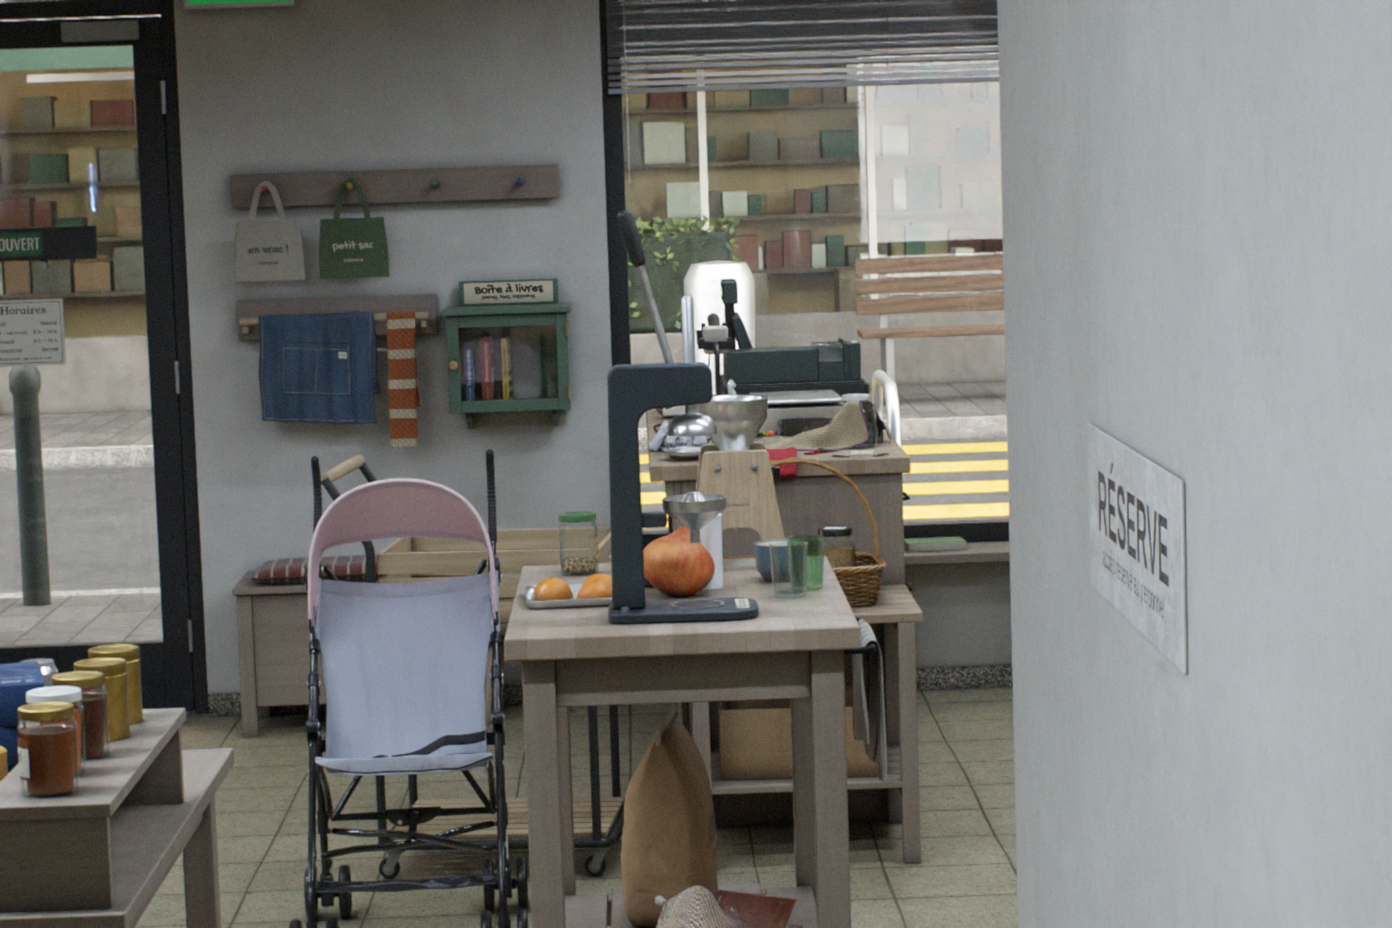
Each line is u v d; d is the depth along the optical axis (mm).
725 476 5919
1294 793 1072
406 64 9442
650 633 5246
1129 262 1389
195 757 5020
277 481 9563
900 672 7339
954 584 9648
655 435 8125
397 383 9397
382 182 9435
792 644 5251
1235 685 1173
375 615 7008
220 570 9586
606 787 8374
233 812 8210
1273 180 1071
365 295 9511
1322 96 991
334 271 9411
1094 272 1496
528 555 7275
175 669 9635
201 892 5035
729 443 5959
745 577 5870
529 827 5310
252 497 9566
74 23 9380
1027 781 1834
